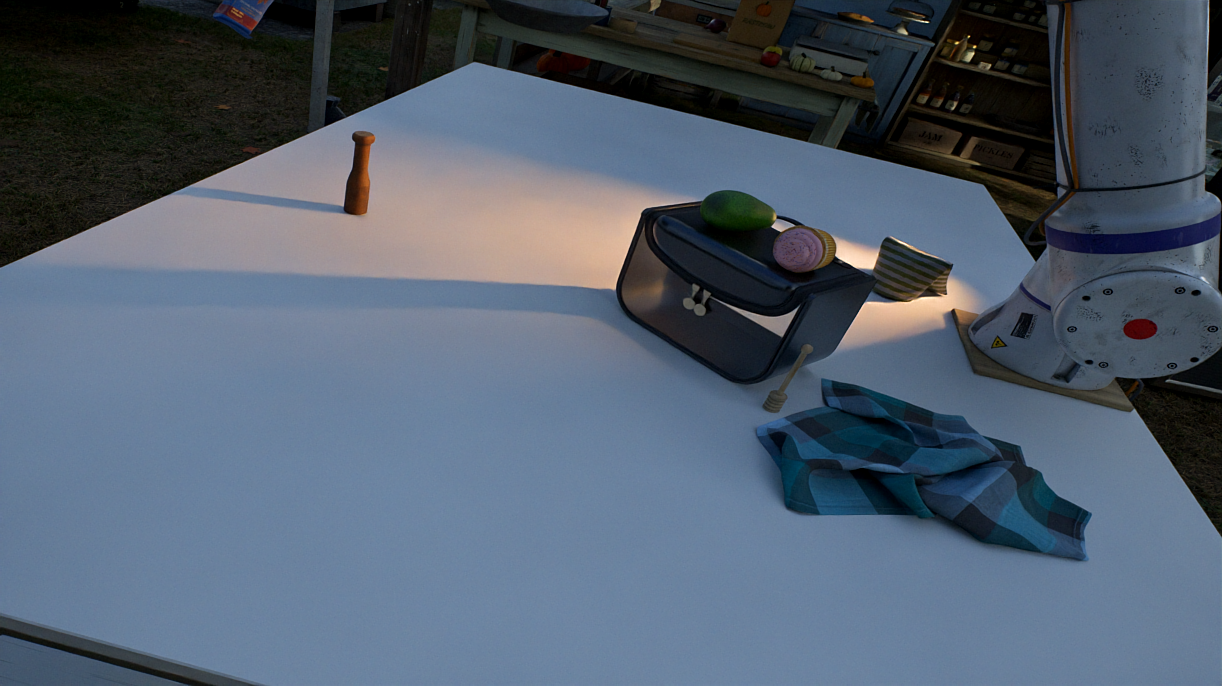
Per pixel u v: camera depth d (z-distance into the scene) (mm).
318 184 1238
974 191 2007
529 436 805
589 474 773
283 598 585
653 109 2076
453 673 560
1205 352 873
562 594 640
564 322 1019
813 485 820
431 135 1545
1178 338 876
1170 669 703
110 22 4292
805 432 909
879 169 2007
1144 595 783
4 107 3042
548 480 754
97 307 847
